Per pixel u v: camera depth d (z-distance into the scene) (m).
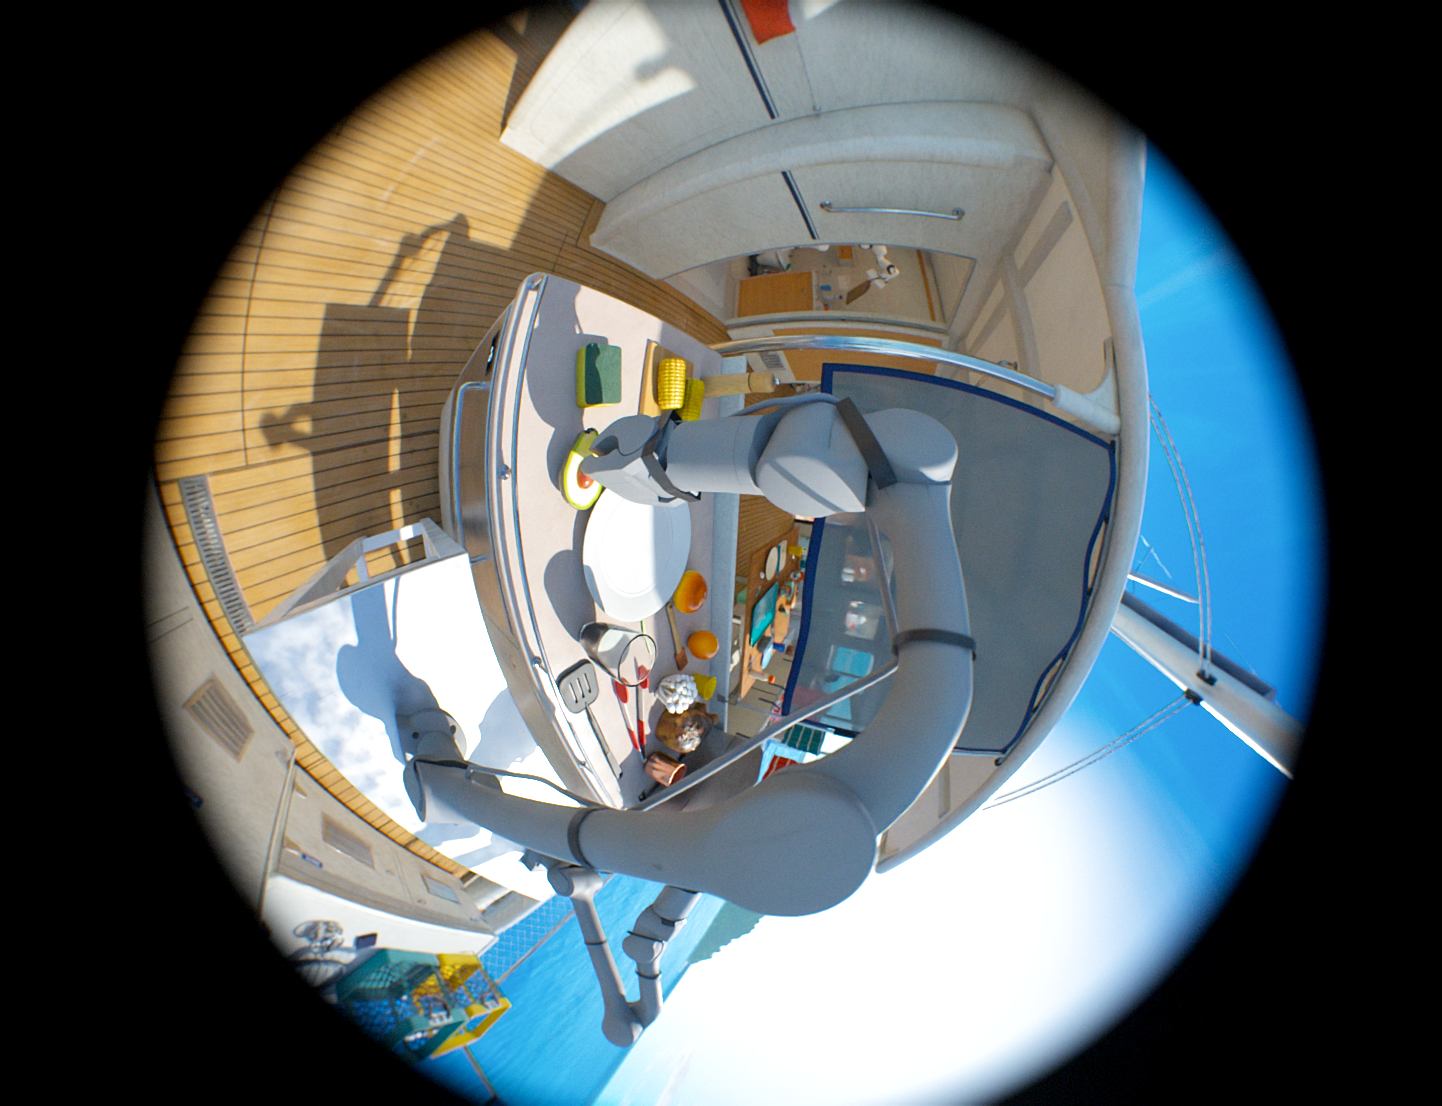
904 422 0.145
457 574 0.223
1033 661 0.468
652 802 0.133
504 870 0.187
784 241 0.791
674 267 1.060
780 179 0.346
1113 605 0.244
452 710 0.206
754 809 0.078
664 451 0.232
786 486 0.188
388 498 0.418
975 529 0.516
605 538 0.432
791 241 0.783
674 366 0.404
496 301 0.489
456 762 0.158
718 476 0.216
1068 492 0.326
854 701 0.724
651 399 0.435
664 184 0.406
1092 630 0.304
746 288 1.842
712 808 0.099
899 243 0.574
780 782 0.090
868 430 0.152
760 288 1.794
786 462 0.172
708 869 0.066
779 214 0.576
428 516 0.598
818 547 0.668
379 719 0.100
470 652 0.243
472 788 0.119
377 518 0.388
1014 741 0.481
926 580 0.119
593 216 0.537
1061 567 0.389
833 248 1.602
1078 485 0.298
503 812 0.100
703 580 0.665
